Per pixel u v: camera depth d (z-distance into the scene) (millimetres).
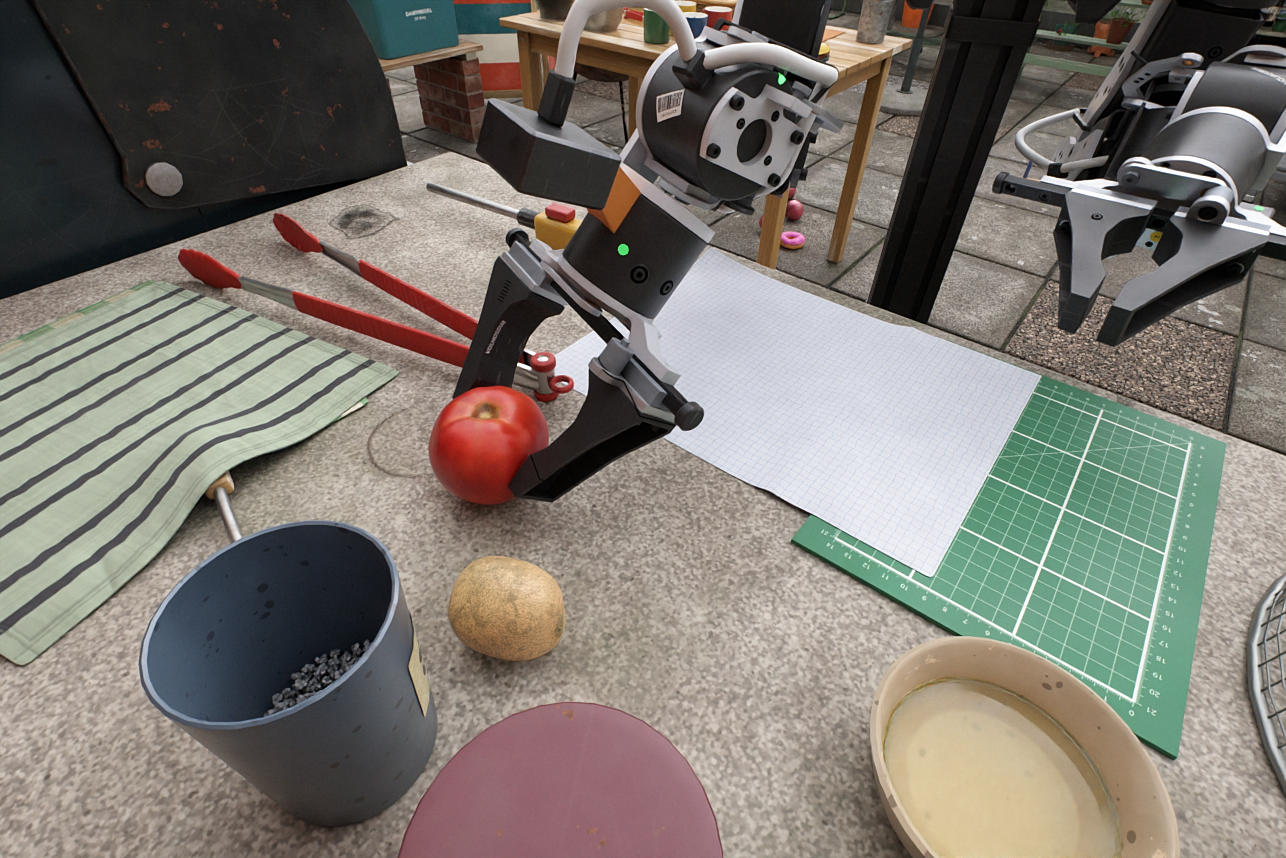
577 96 4009
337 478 370
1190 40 481
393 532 342
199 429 373
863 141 2191
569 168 251
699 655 295
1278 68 381
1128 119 503
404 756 234
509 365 377
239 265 546
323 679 258
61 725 265
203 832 238
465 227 611
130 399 408
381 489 364
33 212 509
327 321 475
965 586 323
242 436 372
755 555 338
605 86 4184
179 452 358
